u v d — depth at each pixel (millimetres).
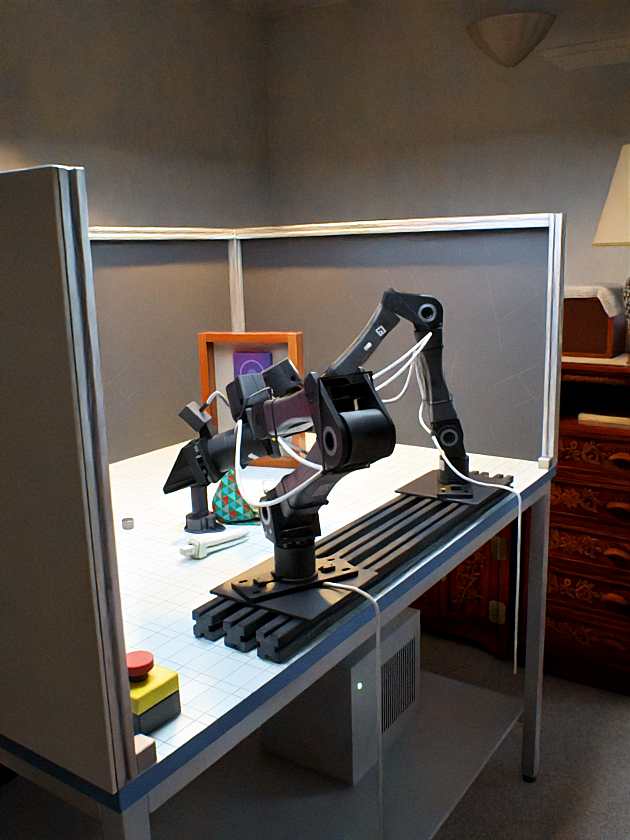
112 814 833
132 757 814
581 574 2578
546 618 2681
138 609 1224
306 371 2367
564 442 2532
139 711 881
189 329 2303
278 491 1149
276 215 3519
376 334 1581
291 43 3303
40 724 850
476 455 2089
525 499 1832
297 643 1079
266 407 1145
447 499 1583
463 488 1616
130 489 1866
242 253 2418
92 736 796
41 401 735
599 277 2780
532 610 2044
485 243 1973
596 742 2318
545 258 1895
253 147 3384
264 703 1024
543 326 1931
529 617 2053
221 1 3115
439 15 2920
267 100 3427
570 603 2625
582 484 2516
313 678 1120
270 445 1241
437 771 1863
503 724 2042
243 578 1194
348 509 1678
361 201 3262
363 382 1002
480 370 2048
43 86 2492
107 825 843
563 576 2623
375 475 1928
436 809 1734
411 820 1702
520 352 1977
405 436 2215
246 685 999
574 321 2578
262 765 1904
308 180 3388
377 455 965
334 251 2229
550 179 2810
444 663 2799
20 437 765
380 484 1852
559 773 2185
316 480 1044
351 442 937
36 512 774
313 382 976
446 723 2054
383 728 1919
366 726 1842
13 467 782
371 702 1851
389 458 2083
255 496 1786
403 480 1880
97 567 750
